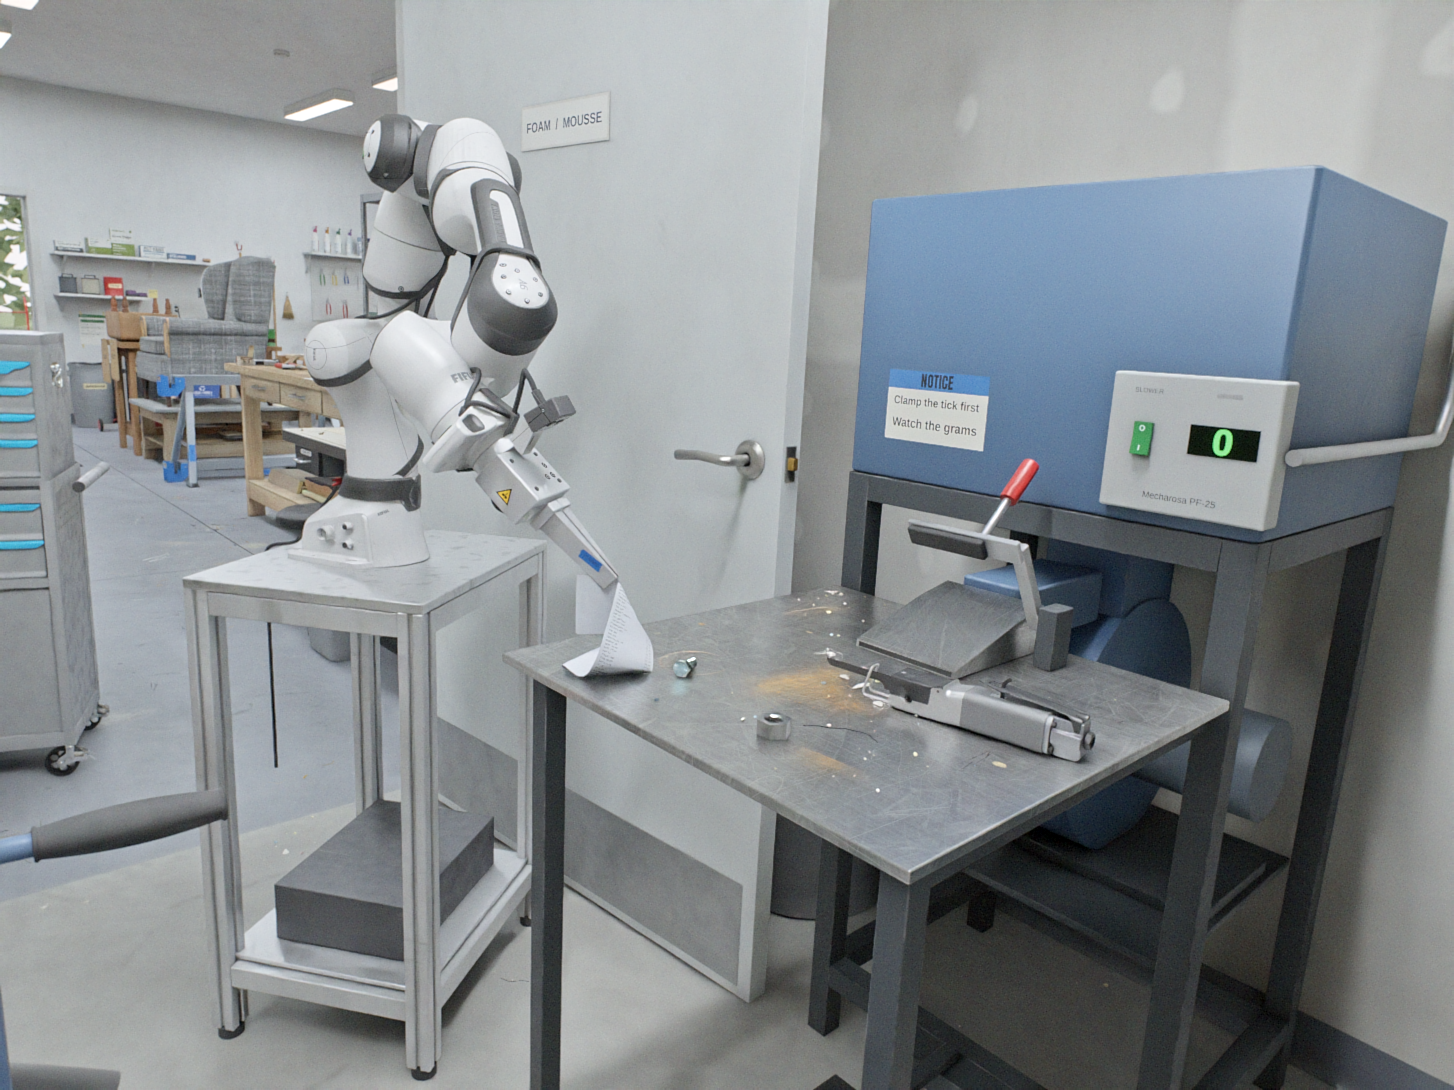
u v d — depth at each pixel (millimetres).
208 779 1527
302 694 3073
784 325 1512
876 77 2120
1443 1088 1521
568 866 2077
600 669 1077
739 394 1592
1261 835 1687
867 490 1495
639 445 1770
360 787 1971
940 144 2019
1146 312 1153
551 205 1858
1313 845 1525
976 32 1932
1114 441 1172
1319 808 1513
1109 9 1735
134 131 9140
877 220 1428
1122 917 1366
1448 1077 1518
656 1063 1612
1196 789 1167
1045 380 1257
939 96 2009
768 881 1726
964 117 1971
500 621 2144
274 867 2119
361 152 10535
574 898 2061
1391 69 1439
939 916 1880
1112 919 1360
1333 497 1231
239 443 7269
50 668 2420
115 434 8696
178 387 6459
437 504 2264
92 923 1898
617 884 1968
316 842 2226
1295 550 1172
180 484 6485
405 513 1593
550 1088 1270
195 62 7617
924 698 1010
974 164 1966
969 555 1182
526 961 1851
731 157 1544
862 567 1521
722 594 1672
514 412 1097
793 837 1974
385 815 1862
